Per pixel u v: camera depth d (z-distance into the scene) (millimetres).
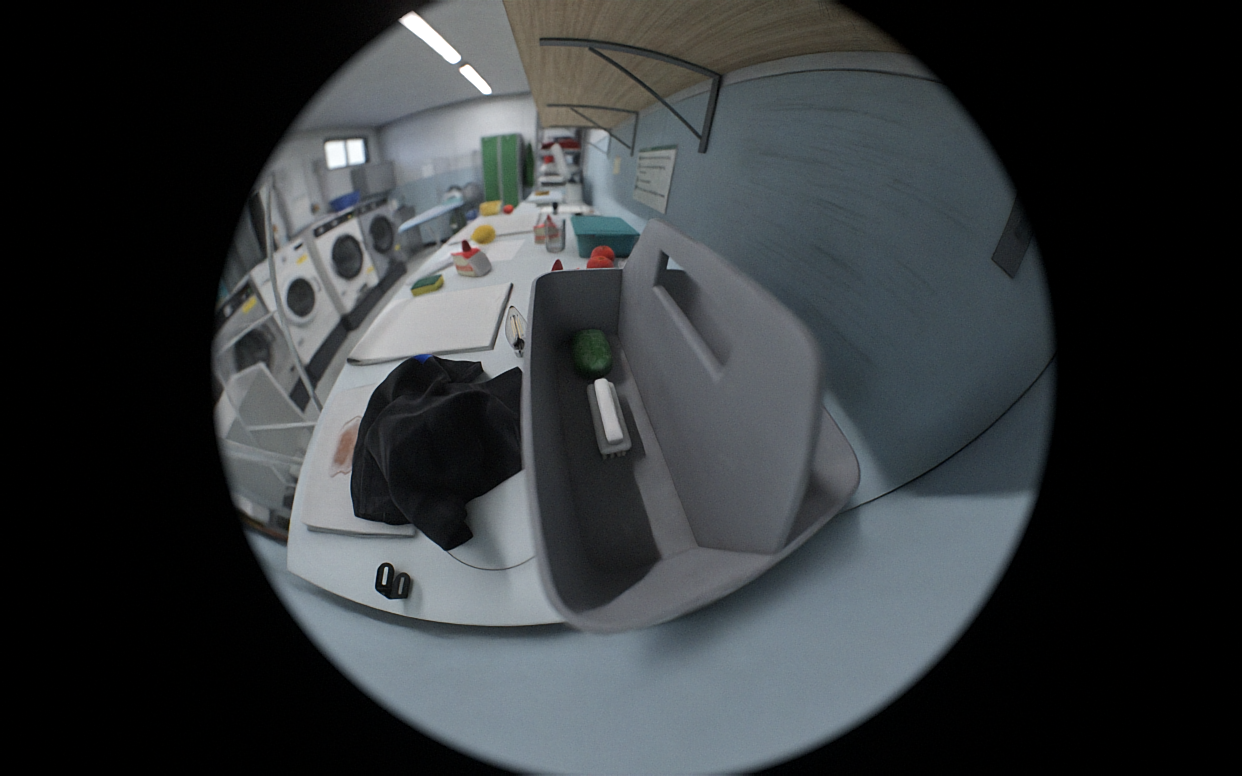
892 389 140
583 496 210
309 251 639
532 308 222
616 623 69
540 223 901
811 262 210
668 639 95
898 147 63
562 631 135
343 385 221
